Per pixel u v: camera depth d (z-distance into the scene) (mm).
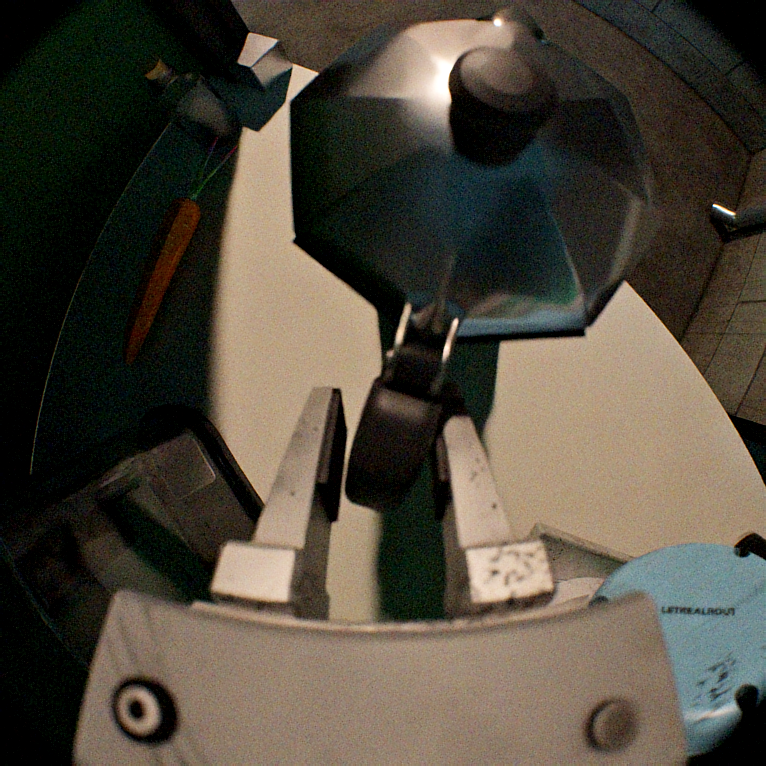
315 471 72
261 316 238
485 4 788
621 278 62
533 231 58
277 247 230
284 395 245
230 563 51
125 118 177
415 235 62
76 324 258
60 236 199
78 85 118
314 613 56
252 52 174
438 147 55
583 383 223
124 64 135
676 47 595
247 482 252
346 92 58
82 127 148
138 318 220
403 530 251
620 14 639
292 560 52
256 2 855
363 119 58
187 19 123
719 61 487
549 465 234
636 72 764
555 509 238
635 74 768
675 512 228
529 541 52
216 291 239
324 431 82
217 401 251
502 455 236
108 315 252
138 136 203
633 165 55
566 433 229
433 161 56
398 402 68
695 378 211
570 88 52
